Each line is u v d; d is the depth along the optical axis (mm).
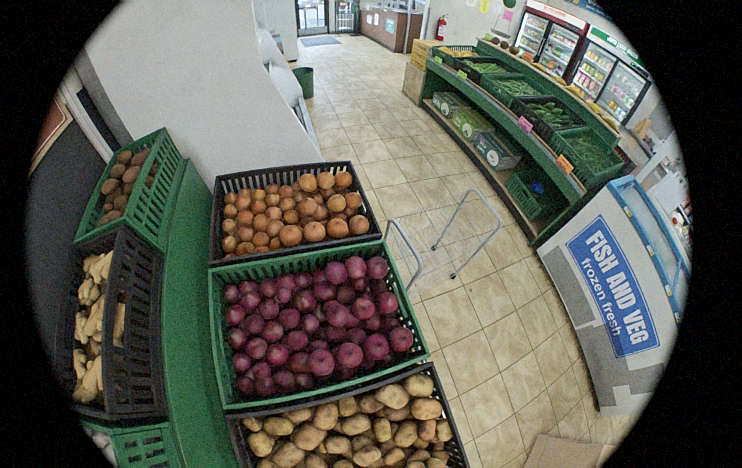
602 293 894
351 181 920
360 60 3502
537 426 850
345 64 3348
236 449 346
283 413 492
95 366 193
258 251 720
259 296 664
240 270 627
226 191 936
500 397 991
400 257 1465
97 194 405
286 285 686
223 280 702
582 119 1096
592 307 971
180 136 636
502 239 1556
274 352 563
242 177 828
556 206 1455
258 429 433
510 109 1346
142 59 357
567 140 1092
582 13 1532
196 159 743
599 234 893
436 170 1906
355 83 2852
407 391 528
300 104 1467
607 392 739
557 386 969
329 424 474
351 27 5006
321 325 711
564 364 1042
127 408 198
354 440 471
